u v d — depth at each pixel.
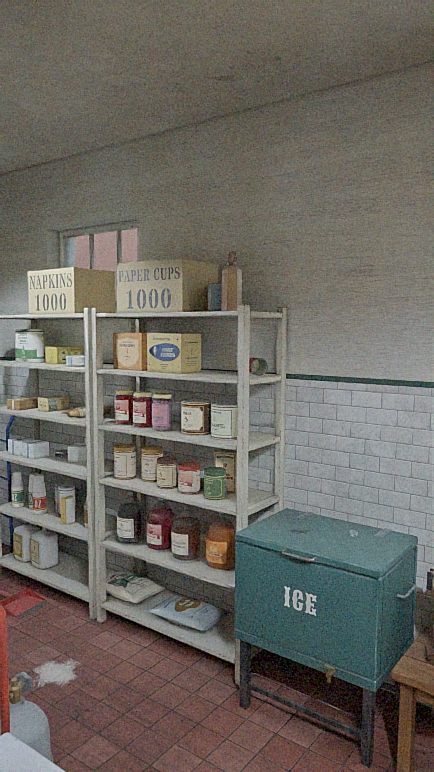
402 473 2.711
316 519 2.808
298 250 2.941
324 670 2.409
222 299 2.846
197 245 3.320
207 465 3.403
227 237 3.192
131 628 3.425
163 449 3.602
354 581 2.295
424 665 2.264
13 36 2.298
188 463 3.155
